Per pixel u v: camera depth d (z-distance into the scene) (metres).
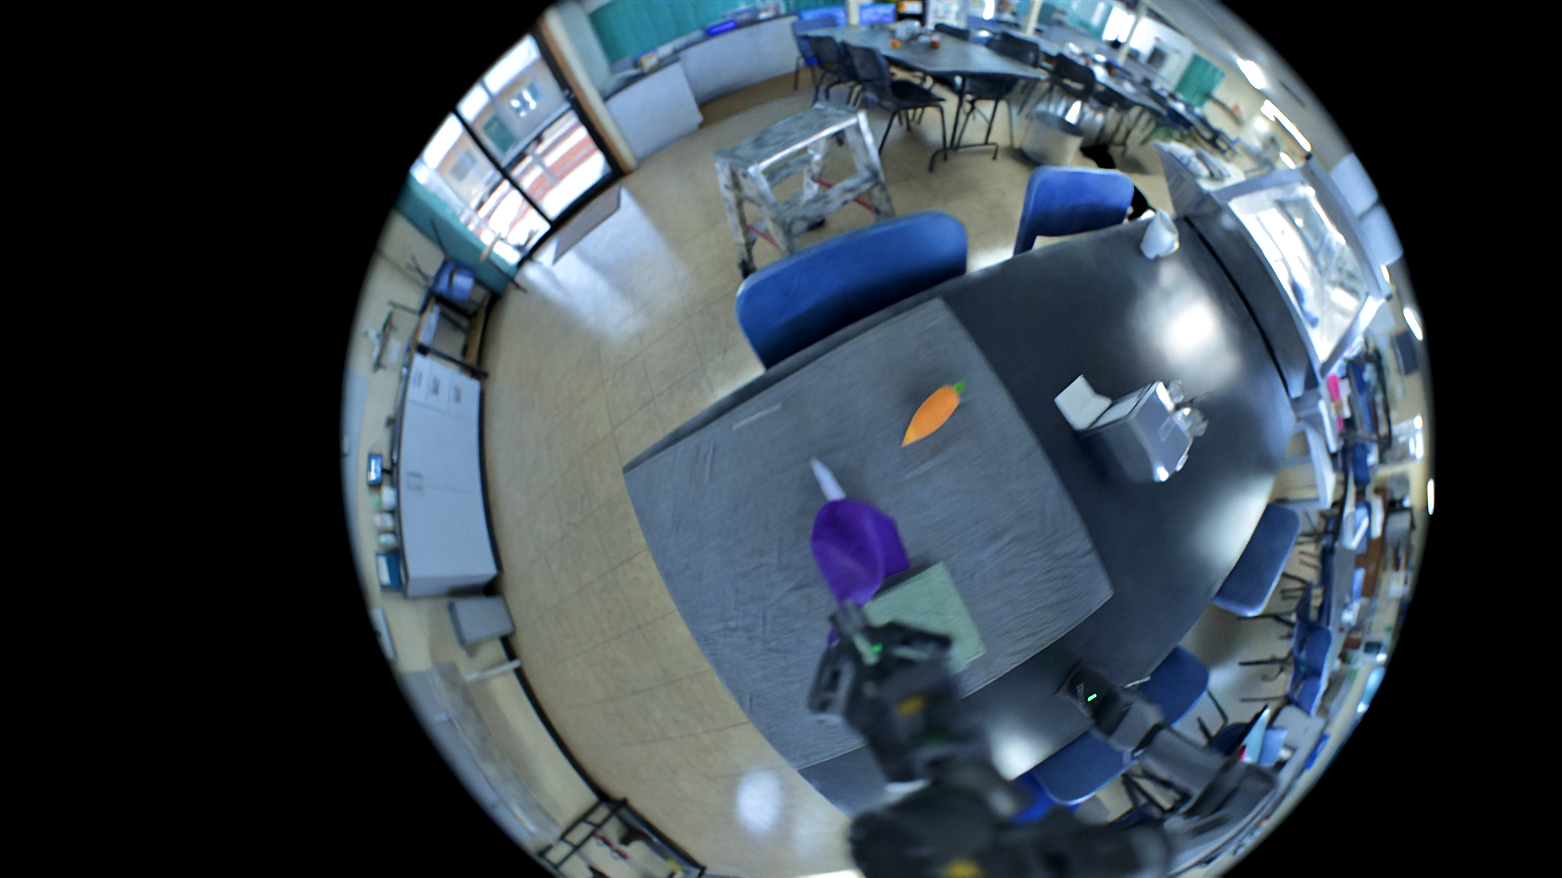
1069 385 0.508
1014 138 1.713
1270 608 1.052
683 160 1.626
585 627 1.011
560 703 0.857
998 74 0.866
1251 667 0.959
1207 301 0.581
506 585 0.984
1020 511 0.465
